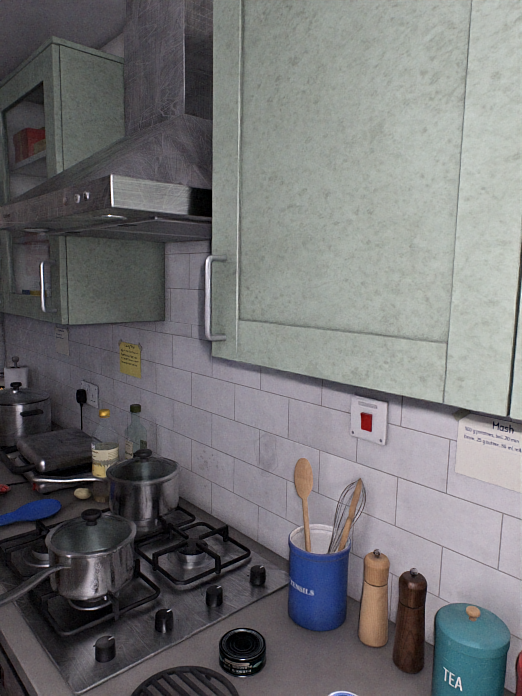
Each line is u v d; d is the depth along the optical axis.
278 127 0.736
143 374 1.718
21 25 1.622
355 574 1.099
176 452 1.602
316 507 1.170
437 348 0.572
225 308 0.849
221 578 1.167
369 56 0.615
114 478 1.341
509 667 0.864
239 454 1.366
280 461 1.248
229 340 0.848
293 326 0.737
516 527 0.837
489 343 0.528
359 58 0.626
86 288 1.417
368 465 1.051
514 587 0.847
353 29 0.629
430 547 0.958
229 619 1.037
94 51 1.357
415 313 0.597
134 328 1.739
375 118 0.616
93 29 1.640
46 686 0.861
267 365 0.784
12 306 1.691
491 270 0.521
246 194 0.799
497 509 0.858
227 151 0.814
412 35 0.572
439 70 0.552
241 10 0.768
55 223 1.043
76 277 1.395
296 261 0.731
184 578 1.164
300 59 0.696
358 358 0.654
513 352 0.516
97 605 1.059
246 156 0.792
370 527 1.059
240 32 0.771
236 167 0.801
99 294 1.443
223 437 1.413
